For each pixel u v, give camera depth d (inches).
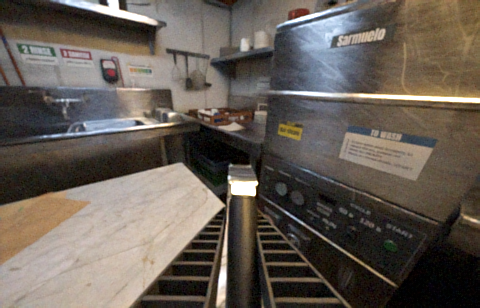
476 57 13.36
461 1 13.32
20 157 30.73
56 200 26.03
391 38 16.78
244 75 74.00
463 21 13.45
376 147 19.76
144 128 41.65
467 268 35.25
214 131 48.93
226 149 85.65
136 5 52.45
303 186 29.09
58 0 36.04
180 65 66.15
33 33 42.29
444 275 38.23
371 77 18.68
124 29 52.56
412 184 18.04
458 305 37.44
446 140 15.52
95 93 51.82
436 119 15.70
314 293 3.03
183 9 60.56
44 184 33.97
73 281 15.55
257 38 55.17
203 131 54.62
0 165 29.57
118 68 54.77
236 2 68.08
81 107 50.89
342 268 26.74
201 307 2.66
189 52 66.37
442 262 38.02
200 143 83.91
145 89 59.75
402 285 42.67
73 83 49.55
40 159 32.43
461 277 36.23
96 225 21.79
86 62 49.65
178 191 29.35
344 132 22.09
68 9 41.53
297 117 26.98
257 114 64.93
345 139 22.18
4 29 39.58
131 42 54.64
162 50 60.72
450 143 15.38
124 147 40.73
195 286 3.07
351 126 21.29
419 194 17.79
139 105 60.23
